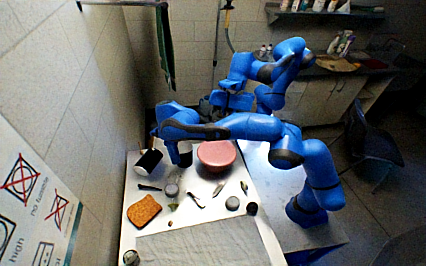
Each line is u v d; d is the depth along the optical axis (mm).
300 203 1026
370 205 1958
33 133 422
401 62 2598
